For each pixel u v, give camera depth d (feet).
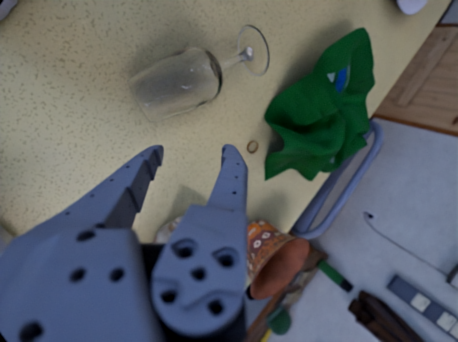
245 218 0.196
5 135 0.566
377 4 1.172
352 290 4.961
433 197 4.753
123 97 0.689
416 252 4.548
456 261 4.118
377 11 1.196
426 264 4.373
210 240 0.166
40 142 0.616
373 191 5.563
